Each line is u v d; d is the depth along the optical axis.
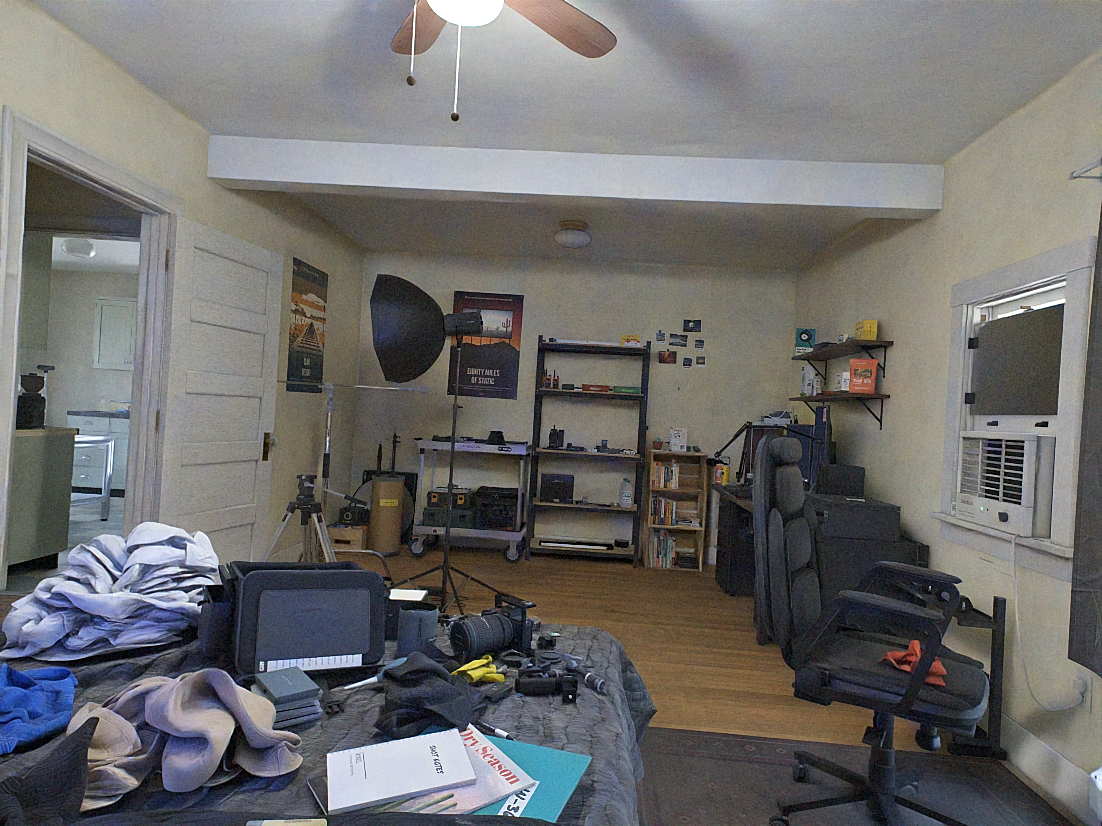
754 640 3.901
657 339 5.948
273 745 1.103
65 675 1.352
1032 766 2.532
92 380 8.272
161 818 0.748
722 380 5.919
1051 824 2.244
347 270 5.701
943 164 3.449
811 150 3.364
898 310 3.870
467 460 6.026
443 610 3.980
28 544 4.366
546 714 1.374
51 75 2.635
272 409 4.095
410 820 0.759
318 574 1.539
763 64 2.598
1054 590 2.483
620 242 5.310
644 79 2.758
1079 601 2.252
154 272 3.336
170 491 3.392
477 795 1.022
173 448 3.394
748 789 2.307
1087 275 2.396
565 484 5.673
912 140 3.197
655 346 5.950
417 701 1.276
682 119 3.098
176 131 3.380
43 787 0.925
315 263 5.061
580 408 5.979
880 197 3.471
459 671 1.522
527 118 3.182
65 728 1.221
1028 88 2.689
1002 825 2.213
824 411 4.098
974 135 3.117
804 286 5.657
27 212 3.922
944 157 3.373
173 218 3.345
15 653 1.509
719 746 2.592
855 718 2.943
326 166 3.614
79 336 8.283
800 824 2.129
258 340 3.961
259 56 2.780
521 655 1.648
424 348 3.892
